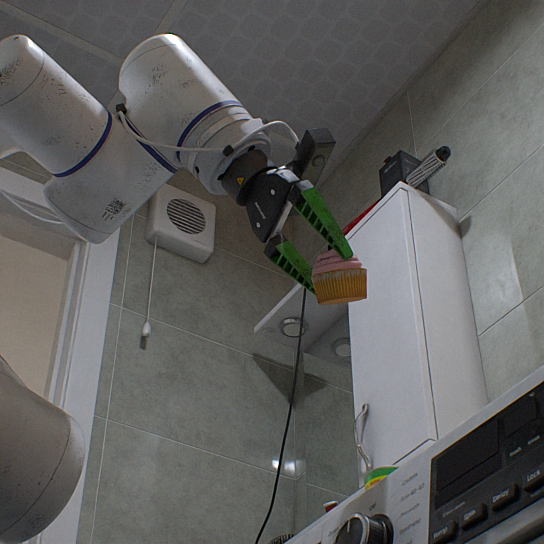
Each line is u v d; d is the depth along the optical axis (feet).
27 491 3.373
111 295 7.622
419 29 7.815
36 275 11.107
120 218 3.952
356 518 2.983
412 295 6.122
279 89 8.262
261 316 8.397
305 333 7.957
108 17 7.736
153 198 8.347
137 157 3.832
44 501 3.424
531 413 2.597
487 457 2.673
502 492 2.520
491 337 6.120
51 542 6.148
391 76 8.160
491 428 2.724
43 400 3.570
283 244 3.774
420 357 5.816
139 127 3.822
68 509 6.339
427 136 7.697
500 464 2.610
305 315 7.784
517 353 5.853
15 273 11.082
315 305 7.691
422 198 6.805
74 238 7.943
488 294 6.302
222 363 7.849
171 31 7.833
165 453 7.059
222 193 3.853
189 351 7.731
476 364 6.066
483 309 6.291
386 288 6.421
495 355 6.024
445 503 2.745
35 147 3.685
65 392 6.847
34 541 6.184
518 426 2.619
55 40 7.900
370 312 6.488
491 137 6.914
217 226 8.742
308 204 3.563
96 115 3.745
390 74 8.144
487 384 5.991
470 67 7.504
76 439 3.567
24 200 7.647
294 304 7.682
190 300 8.050
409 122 8.033
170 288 8.004
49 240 7.902
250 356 8.060
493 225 6.521
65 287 7.699
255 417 7.716
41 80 3.562
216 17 7.735
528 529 2.400
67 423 3.580
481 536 2.537
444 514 2.723
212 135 3.711
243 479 7.308
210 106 3.754
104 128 3.765
